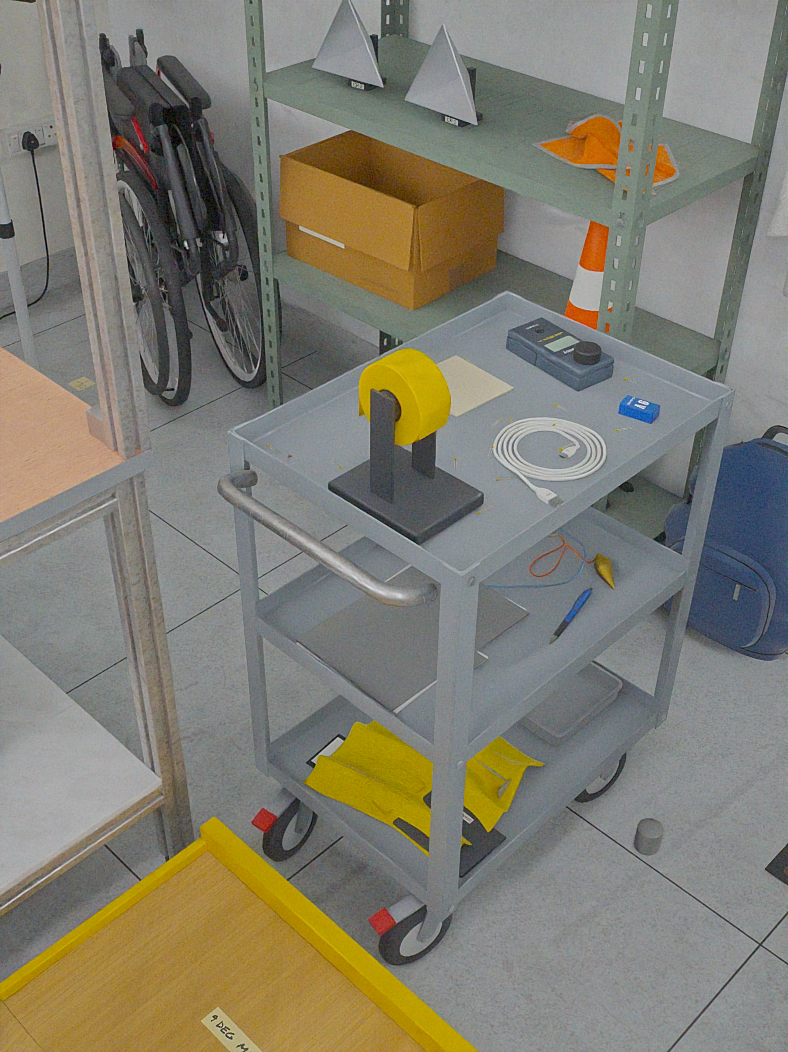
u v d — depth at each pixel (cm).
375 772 193.7
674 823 209.1
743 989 185.0
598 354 170.0
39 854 174.8
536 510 149.8
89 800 182.4
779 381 233.4
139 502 156.6
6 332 338.1
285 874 200.4
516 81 238.3
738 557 227.7
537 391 171.0
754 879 200.4
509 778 191.0
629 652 241.5
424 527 143.4
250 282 340.7
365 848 182.2
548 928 192.9
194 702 230.1
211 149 264.1
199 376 320.9
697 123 221.8
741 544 230.3
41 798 182.6
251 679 183.8
